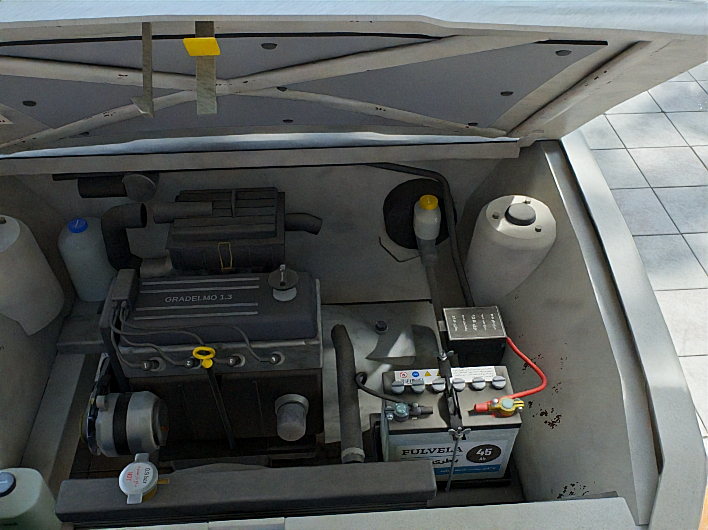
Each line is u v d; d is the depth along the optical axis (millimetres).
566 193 1468
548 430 1249
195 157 1547
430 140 1540
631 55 840
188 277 1451
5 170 1538
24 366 1460
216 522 1052
